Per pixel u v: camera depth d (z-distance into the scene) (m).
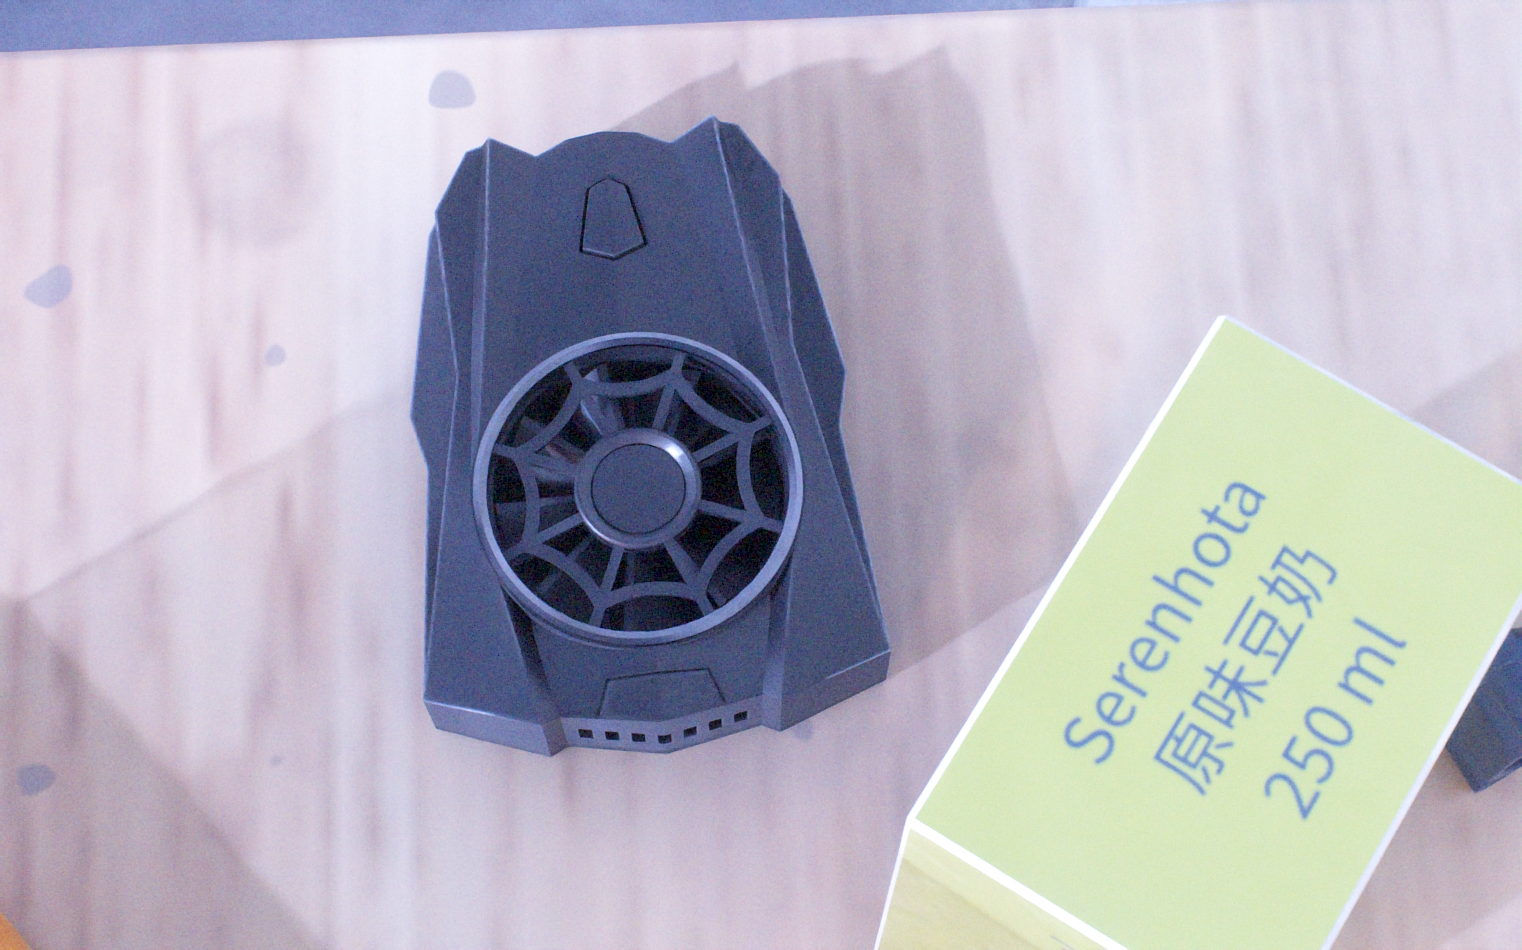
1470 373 0.392
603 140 0.382
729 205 0.380
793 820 0.371
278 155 0.402
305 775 0.373
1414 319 0.395
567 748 0.374
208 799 0.372
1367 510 0.275
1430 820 0.372
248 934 0.366
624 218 0.378
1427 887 0.369
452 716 0.364
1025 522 0.385
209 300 0.395
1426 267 0.397
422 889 0.368
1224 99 0.406
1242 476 0.276
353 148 0.403
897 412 0.390
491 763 0.374
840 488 0.370
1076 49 0.408
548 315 0.375
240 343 0.393
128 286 0.396
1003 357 0.393
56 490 0.386
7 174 0.401
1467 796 0.373
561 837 0.370
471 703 0.358
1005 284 0.396
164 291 0.396
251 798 0.372
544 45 0.408
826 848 0.370
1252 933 0.262
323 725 0.375
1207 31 0.409
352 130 0.404
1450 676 0.270
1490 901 0.368
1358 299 0.396
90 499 0.386
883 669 0.370
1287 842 0.264
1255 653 0.270
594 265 0.376
